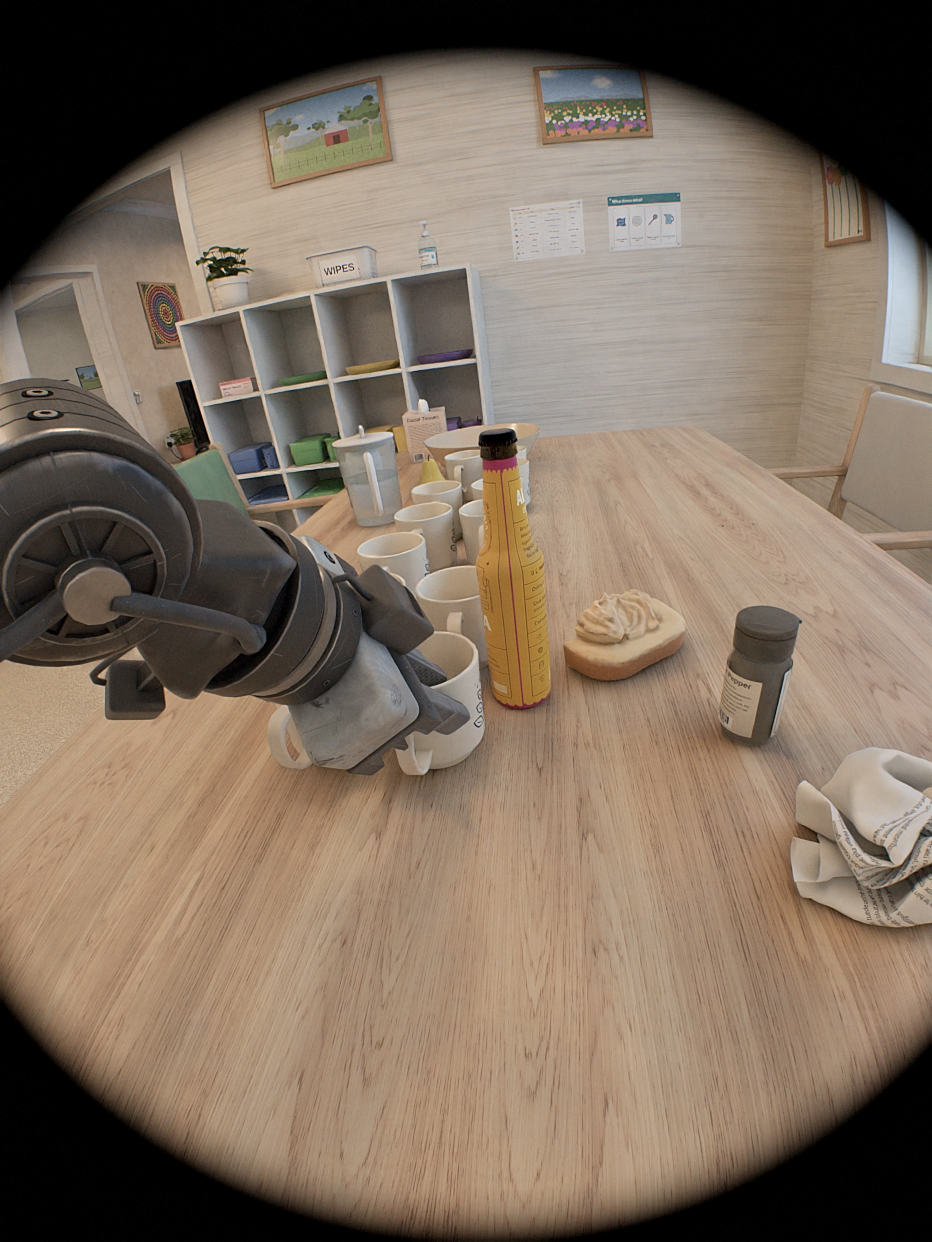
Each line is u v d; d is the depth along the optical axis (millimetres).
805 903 273
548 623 579
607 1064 221
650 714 429
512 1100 213
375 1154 196
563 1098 211
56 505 105
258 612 171
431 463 934
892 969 231
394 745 239
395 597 233
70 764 456
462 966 271
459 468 975
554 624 575
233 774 424
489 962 271
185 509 136
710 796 349
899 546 894
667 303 2078
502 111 1744
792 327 2063
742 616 354
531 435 1126
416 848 342
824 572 608
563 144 1796
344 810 377
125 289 3635
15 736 1844
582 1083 215
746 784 353
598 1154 189
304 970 276
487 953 276
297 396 2387
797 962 246
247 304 2028
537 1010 247
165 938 297
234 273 1984
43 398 116
